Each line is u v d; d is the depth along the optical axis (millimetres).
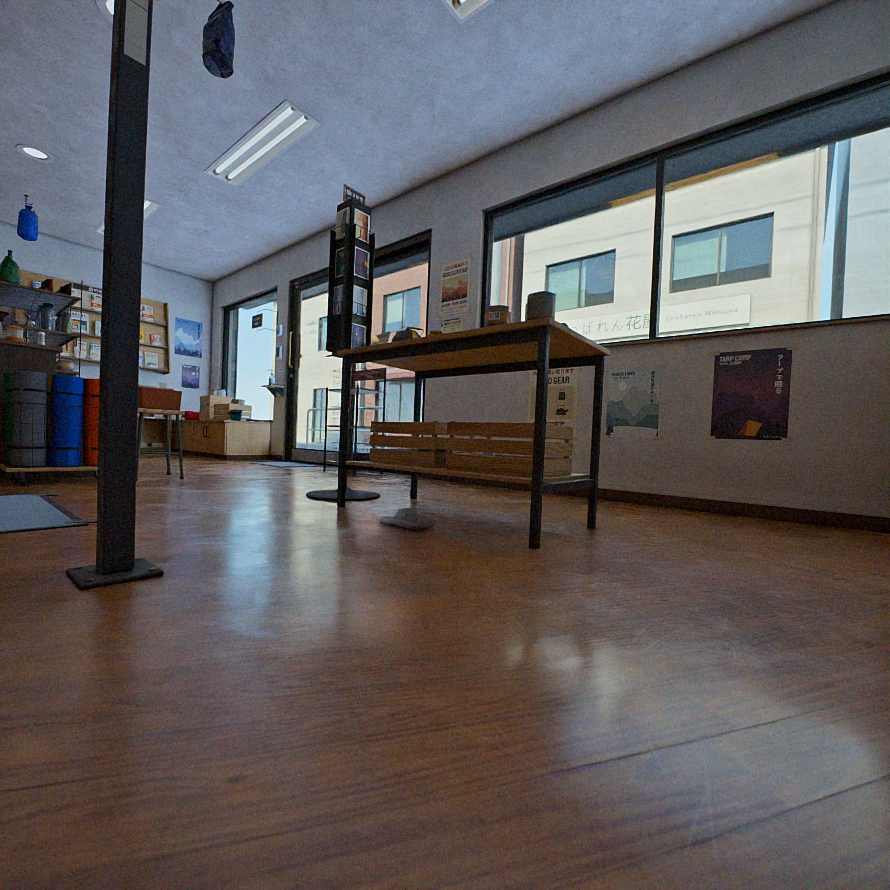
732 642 747
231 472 3455
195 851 334
